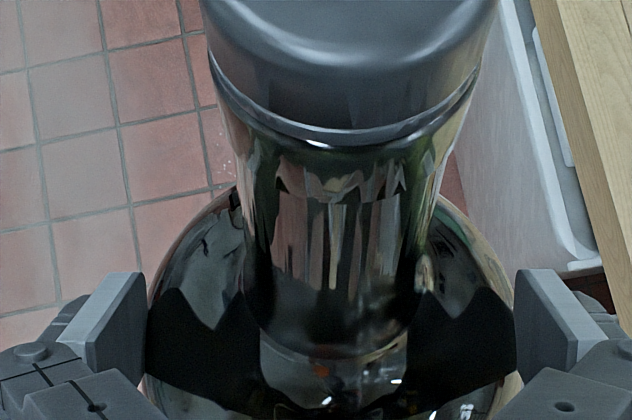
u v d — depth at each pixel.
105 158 1.502
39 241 1.481
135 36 1.545
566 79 0.567
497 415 0.096
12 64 1.552
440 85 0.072
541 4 0.588
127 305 0.154
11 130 1.526
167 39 1.542
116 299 0.150
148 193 1.484
